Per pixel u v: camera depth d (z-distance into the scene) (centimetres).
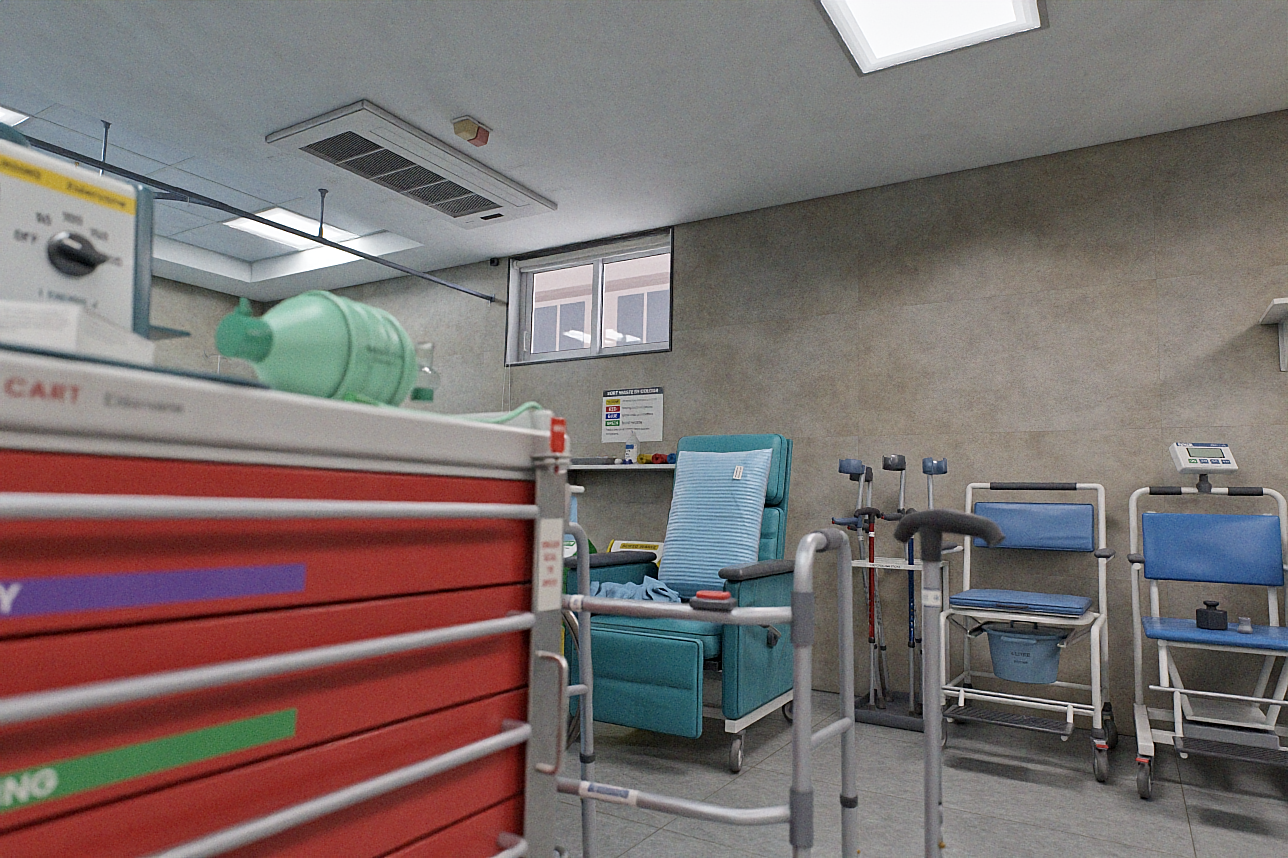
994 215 349.3
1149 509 309.5
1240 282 300.9
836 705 343.8
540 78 289.1
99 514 48.0
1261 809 231.9
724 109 308.5
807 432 385.3
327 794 61.6
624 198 400.2
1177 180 314.6
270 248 542.0
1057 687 320.4
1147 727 258.2
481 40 266.2
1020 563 331.5
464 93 301.0
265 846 60.6
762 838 203.3
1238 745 224.6
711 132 327.6
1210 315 304.9
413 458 73.7
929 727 98.2
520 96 302.2
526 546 87.8
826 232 389.5
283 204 459.5
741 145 338.7
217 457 58.4
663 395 429.8
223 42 270.9
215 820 57.4
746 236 412.2
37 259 71.0
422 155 348.1
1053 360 331.9
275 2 248.3
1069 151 335.9
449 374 516.0
